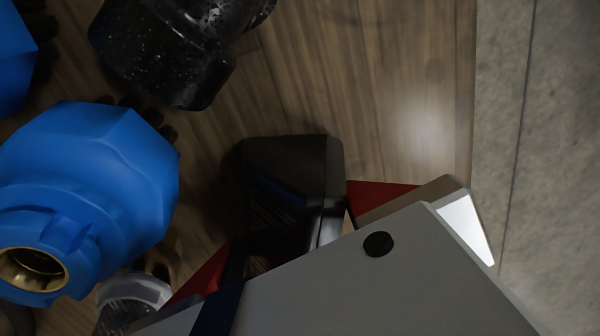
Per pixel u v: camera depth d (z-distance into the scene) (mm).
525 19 1048
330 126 144
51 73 115
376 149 154
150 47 68
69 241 73
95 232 78
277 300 62
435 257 50
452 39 130
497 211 1547
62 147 81
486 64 1117
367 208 94
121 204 85
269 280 69
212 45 74
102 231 81
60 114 89
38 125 82
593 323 2483
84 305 183
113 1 68
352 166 157
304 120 140
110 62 69
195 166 145
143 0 65
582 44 1127
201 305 74
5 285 72
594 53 1154
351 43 125
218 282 111
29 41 86
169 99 76
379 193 100
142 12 65
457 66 137
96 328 113
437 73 137
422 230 57
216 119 134
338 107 139
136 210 91
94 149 83
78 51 112
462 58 135
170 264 144
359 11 119
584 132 1357
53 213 76
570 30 1091
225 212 161
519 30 1066
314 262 66
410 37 127
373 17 121
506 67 1134
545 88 1206
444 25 126
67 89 119
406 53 130
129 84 121
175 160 110
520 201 1534
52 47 110
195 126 134
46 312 182
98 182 82
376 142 152
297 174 107
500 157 1361
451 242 51
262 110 135
